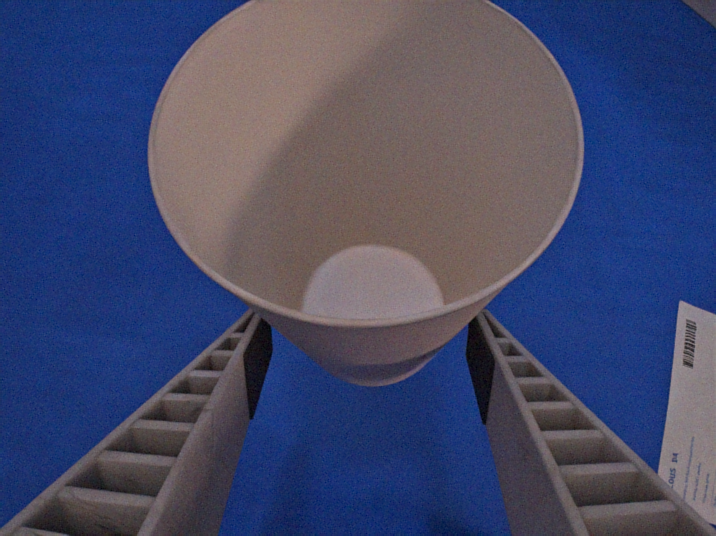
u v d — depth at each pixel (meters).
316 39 0.117
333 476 0.289
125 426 0.090
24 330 0.296
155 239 0.326
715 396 0.332
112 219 0.327
